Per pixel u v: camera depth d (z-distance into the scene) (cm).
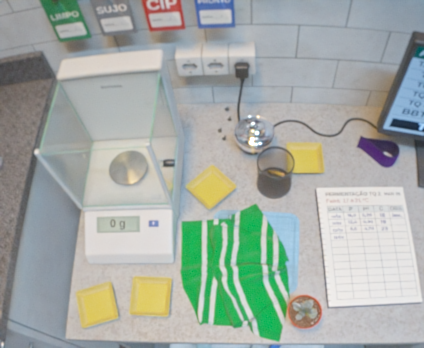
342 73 92.5
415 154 99.0
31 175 85.0
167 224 89.5
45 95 88.7
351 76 93.3
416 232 93.5
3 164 84.0
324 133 101.1
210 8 71.0
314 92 99.9
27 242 86.7
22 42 80.1
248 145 93.0
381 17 74.8
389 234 92.3
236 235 92.9
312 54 87.2
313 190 96.9
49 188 96.0
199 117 103.6
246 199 96.8
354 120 102.0
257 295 89.9
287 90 99.7
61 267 104.7
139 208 88.6
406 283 89.2
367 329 88.0
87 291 90.9
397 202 94.3
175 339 88.9
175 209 90.6
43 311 94.8
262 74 94.4
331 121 102.1
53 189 98.2
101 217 89.7
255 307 89.2
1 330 75.0
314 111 103.0
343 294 89.0
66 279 107.9
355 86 96.6
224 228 93.0
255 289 89.6
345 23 77.5
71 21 71.9
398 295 88.5
